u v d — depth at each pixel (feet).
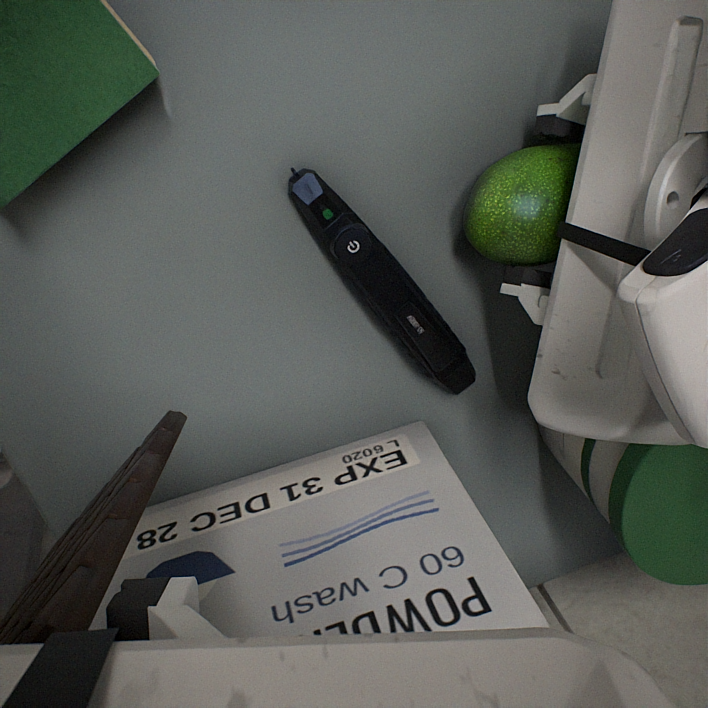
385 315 1.404
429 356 1.434
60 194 1.259
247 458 1.549
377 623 1.181
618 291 0.813
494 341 1.562
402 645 0.381
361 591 1.241
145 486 0.708
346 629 1.183
